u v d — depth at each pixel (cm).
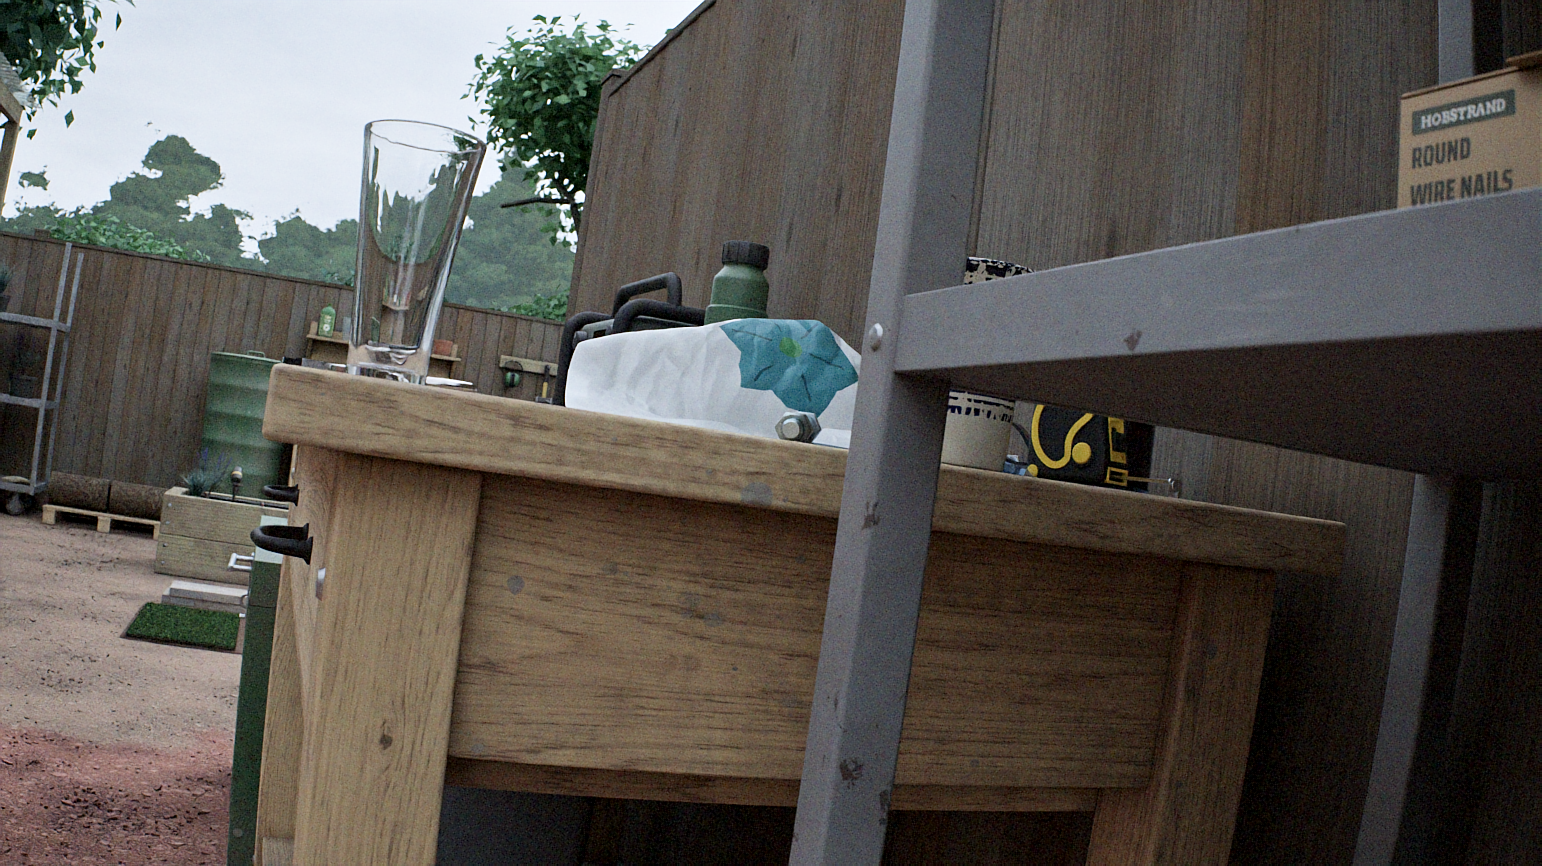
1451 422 45.5
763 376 97.6
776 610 71.4
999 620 76.3
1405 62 83.8
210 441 786.1
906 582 56.6
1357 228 31.7
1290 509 90.4
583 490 67.7
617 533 68.3
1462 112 37.0
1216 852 80.6
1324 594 85.4
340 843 61.8
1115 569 79.1
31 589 485.4
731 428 86.0
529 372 908.6
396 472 63.0
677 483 64.8
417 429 60.4
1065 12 128.2
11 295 784.5
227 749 310.9
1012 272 73.7
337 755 61.8
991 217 137.5
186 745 305.7
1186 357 39.0
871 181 167.9
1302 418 52.0
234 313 838.4
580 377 94.0
